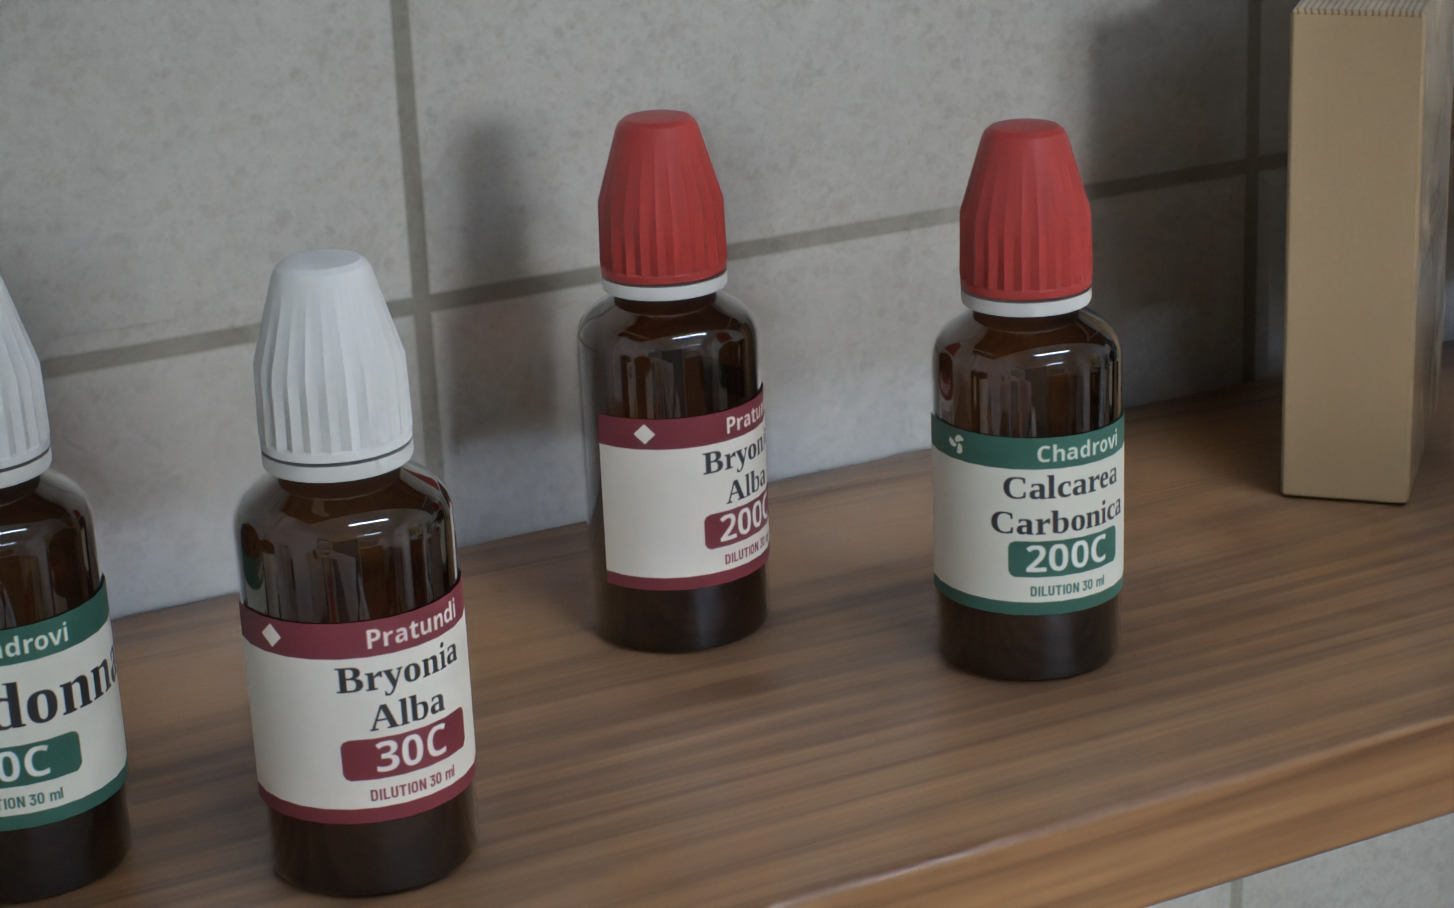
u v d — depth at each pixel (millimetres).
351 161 530
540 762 462
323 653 405
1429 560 531
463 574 545
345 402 399
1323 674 483
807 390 591
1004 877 431
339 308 397
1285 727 463
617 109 553
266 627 407
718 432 491
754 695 484
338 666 405
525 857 430
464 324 551
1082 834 435
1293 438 562
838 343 592
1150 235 621
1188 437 606
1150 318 628
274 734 413
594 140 552
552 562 549
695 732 471
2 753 412
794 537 557
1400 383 551
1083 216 468
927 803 442
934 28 581
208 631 522
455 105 537
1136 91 609
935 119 587
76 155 506
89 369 518
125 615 535
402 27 528
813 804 443
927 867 423
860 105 578
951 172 593
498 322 554
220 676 502
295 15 517
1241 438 604
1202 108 618
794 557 547
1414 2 537
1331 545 541
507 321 555
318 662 405
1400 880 715
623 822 440
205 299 525
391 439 405
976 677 488
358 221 534
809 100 572
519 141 545
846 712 476
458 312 549
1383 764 461
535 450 566
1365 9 531
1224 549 541
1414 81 531
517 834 437
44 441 412
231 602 536
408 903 417
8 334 404
